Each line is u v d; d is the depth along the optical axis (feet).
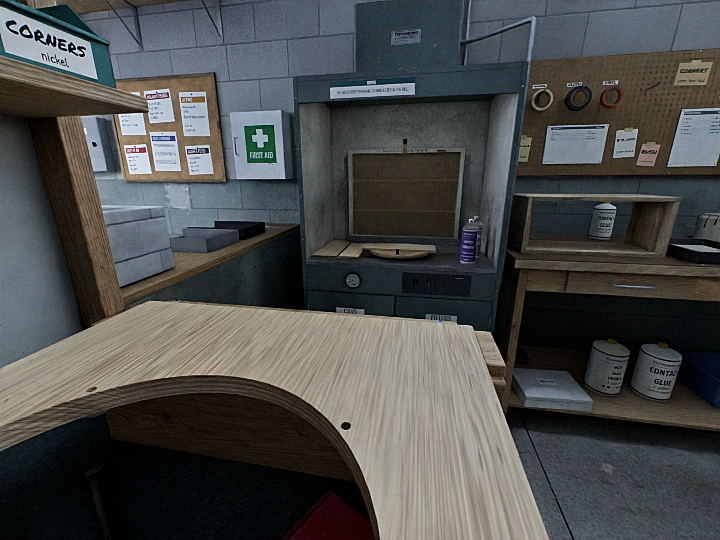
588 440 5.009
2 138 1.369
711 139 5.325
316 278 4.998
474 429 0.696
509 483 0.573
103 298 1.689
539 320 6.798
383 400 0.787
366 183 5.927
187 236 5.356
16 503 1.095
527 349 6.657
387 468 0.604
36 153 1.494
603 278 4.254
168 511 1.067
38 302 1.531
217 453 1.255
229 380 0.891
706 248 4.578
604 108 5.502
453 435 0.680
